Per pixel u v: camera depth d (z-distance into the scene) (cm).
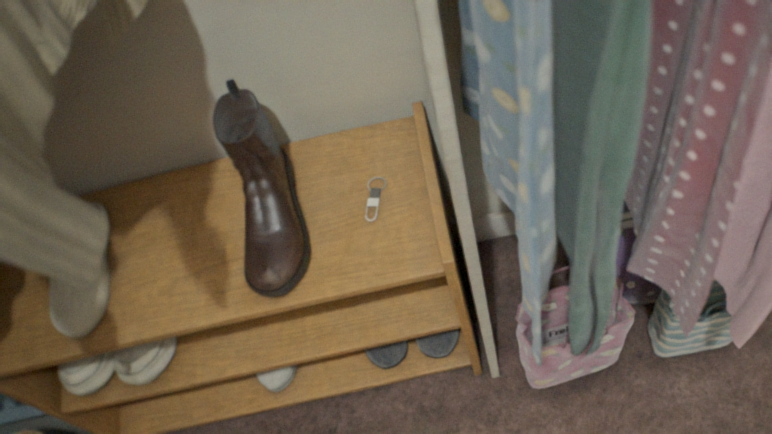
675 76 63.0
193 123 96.6
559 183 74.0
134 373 101.3
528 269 68.8
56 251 41.7
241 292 91.7
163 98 90.3
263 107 98.4
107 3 56.8
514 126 66.0
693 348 135.6
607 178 52.5
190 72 87.8
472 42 78.5
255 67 90.9
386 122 105.9
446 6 91.2
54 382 102.4
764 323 143.9
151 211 97.5
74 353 86.5
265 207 89.6
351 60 95.4
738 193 74.6
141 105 89.9
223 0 79.2
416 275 93.7
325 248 95.3
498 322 142.3
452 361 130.2
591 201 55.3
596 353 126.2
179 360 107.5
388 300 113.8
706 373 138.4
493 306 144.0
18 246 36.8
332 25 88.5
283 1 82.4
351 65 96.3
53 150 91.2
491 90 63.0
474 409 133.7
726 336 133.3
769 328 143.4
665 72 64.3
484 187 134.8
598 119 45.9
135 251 94.3
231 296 91.4
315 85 97.7
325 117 104.5
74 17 47.7
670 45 61.2
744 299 85.6
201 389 125.7
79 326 85.6
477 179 131.6
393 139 104.4
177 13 78.4
